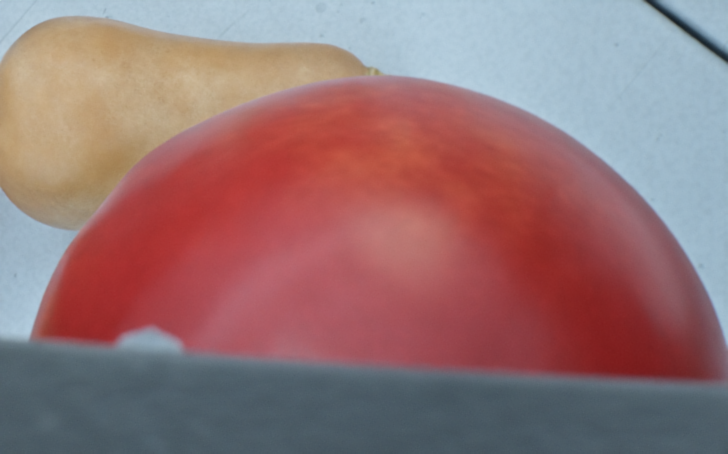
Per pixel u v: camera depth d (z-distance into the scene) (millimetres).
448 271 106
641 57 421
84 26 455
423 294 105
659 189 406
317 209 111
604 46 428
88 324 119
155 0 513
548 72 434
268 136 120
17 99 445
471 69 447
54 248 499
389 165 113
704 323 113
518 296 105
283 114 123
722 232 393
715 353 113
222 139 124
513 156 115
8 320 499
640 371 105
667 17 434
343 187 112
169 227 118
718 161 400
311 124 119
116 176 440
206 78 441
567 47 433
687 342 109
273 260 109
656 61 418
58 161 438
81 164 437
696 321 112
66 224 455
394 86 124
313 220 110
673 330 109
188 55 447
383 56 463
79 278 124
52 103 439
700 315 113
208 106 439
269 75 440
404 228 108
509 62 441
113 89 438
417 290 105
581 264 108
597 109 423
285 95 128
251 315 108
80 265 125
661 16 423
